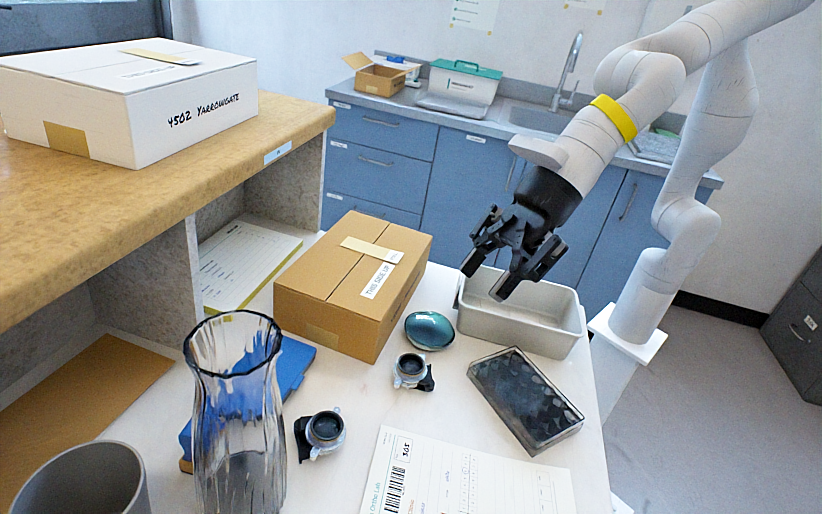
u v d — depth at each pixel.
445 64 1.966
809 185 1.983
